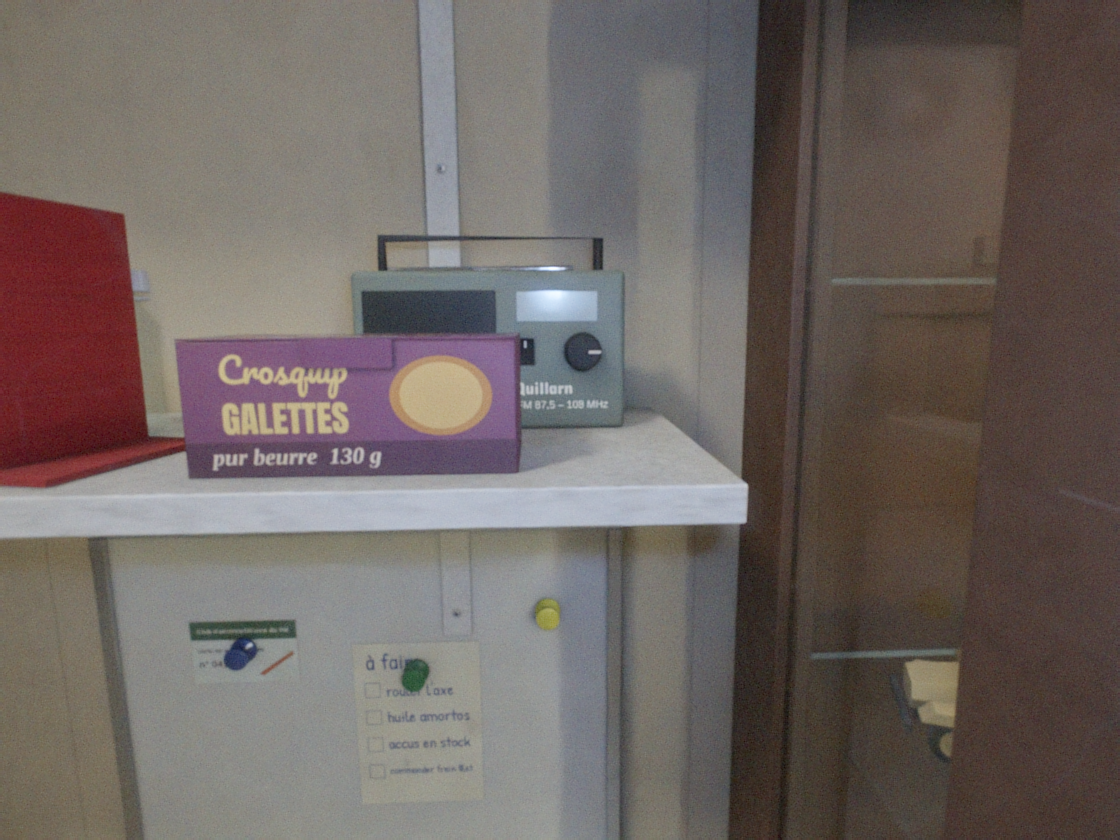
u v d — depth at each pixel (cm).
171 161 49.1
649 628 56.7
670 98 49.9
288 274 50.7
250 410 29.5
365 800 57.0
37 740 55.9
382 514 27.9
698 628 56.9
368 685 55.3
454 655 55.2
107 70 47.9
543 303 41.0
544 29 48.7
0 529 27.3
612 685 55.9
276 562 53.3
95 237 35.0
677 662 57.3
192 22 47.6
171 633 53.9
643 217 51.2
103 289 35.5
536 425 42.2
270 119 48.9
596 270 41.1
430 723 56.1
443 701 55.8
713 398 53.7
